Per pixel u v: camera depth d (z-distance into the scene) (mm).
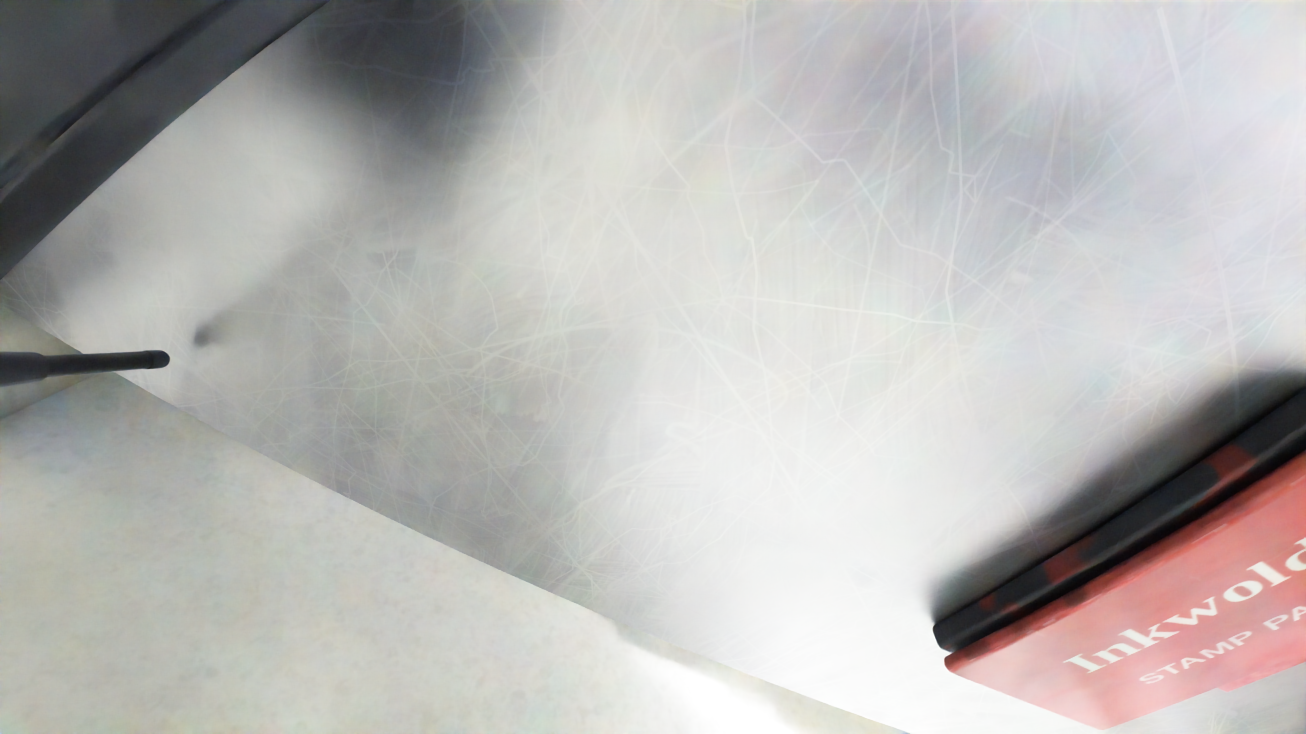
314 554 180
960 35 57
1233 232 63
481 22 64
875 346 83
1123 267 69
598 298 86
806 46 60
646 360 92
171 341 112
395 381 106
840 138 66
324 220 85
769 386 91
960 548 108
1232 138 57
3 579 119
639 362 92
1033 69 57
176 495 168
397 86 70
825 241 74
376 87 71
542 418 105
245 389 116
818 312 81
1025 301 74
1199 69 53
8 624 113
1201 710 136
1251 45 51
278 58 70
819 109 64
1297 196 58
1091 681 108
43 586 124
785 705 232
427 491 127
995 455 92
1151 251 67
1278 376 73
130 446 170
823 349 85
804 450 98
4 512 131
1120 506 94
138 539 150
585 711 186
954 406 87
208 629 143
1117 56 55
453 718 162
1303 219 60
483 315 92
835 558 116
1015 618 107
